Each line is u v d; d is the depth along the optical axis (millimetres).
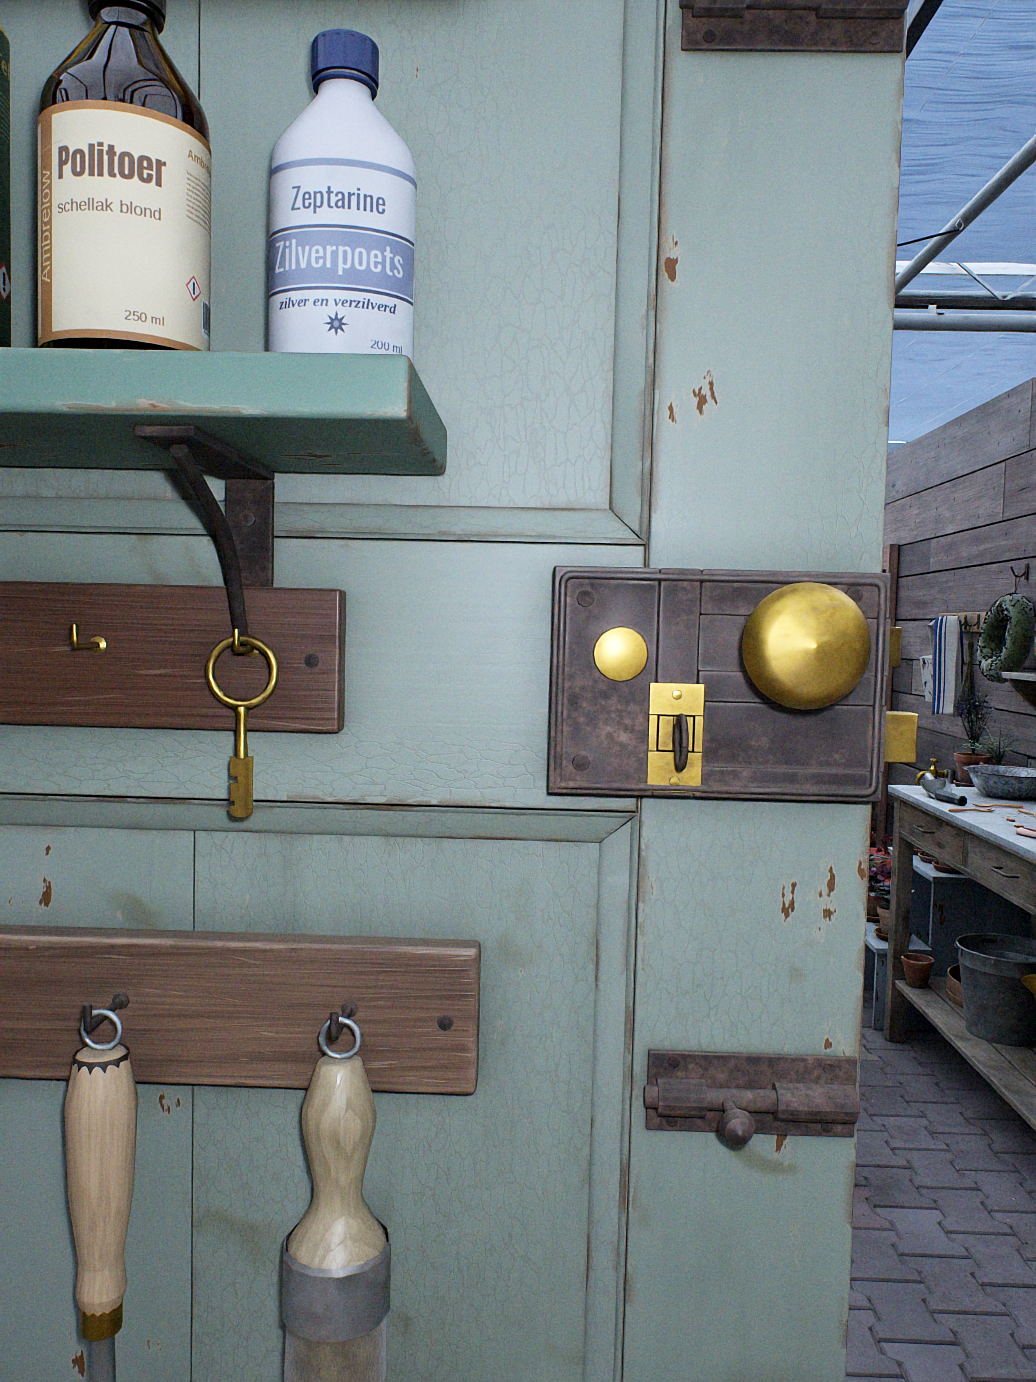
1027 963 2996
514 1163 516
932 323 4272
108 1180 469
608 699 464
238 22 487
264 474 469
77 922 515
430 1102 515
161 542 490
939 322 4270
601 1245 511
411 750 492
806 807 488
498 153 487
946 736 4625
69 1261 526
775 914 492
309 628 476
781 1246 501
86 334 405
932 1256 2389
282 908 512
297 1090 517
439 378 494
